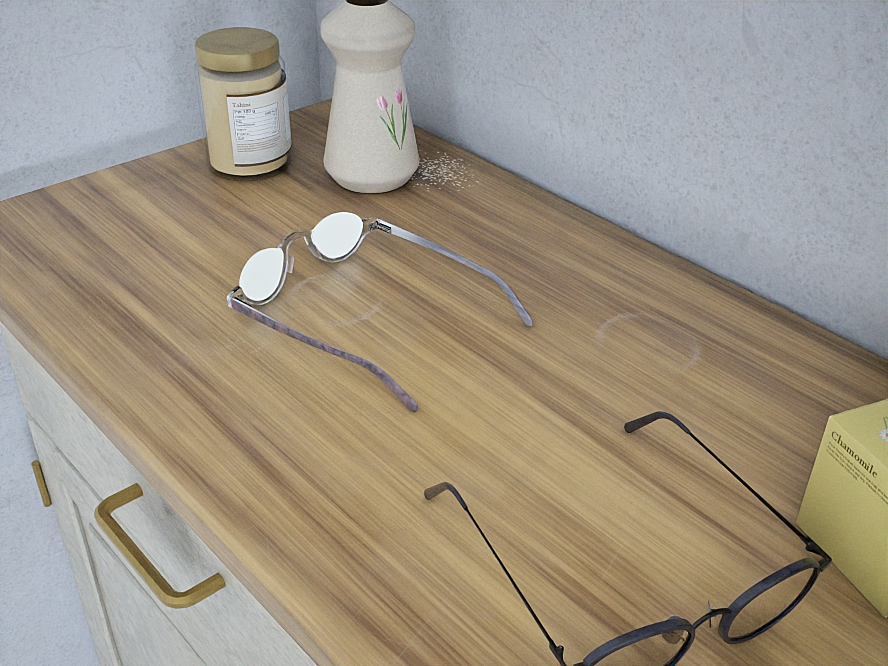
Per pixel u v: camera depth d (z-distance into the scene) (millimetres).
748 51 614
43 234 718
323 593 463
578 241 723
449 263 696
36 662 1077
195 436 548
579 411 571
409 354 611
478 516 504
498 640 444
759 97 621
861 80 568
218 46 742
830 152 599
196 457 534
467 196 775
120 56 831
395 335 626
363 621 451
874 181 585
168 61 862
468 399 577
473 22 786
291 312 645
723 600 464
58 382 613
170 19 846
